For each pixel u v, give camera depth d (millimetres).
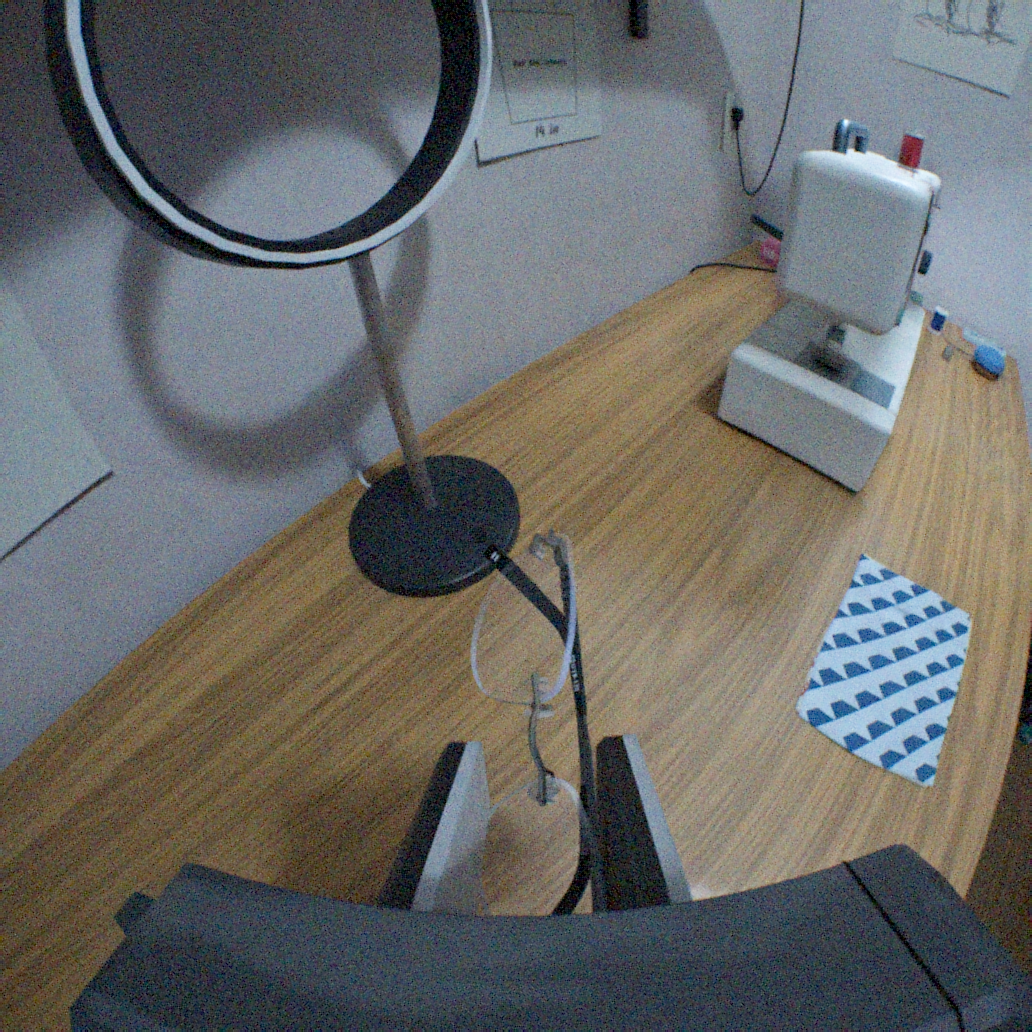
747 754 270
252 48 195
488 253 465
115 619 333
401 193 243
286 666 332
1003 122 390
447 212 401
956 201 544
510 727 298
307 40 216
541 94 381
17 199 144
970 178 497
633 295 703
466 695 315
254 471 395
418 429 527
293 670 329
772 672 306
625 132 495
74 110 81
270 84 222
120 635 342
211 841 237
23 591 248
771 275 759
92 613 311
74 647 303
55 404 225
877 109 542
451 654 336
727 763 268
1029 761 709
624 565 377
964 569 336
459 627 350
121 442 283
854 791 238
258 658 336
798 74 598
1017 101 351
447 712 307
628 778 82
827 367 404
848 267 293
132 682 317
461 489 415
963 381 538
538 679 110
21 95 114
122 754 272
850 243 280
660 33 421
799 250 315
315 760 284
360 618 358
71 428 242
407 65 281
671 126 545
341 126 282
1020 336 582
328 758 285
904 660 292
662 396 517
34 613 261
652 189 596
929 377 542
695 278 739
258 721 301
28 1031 110
